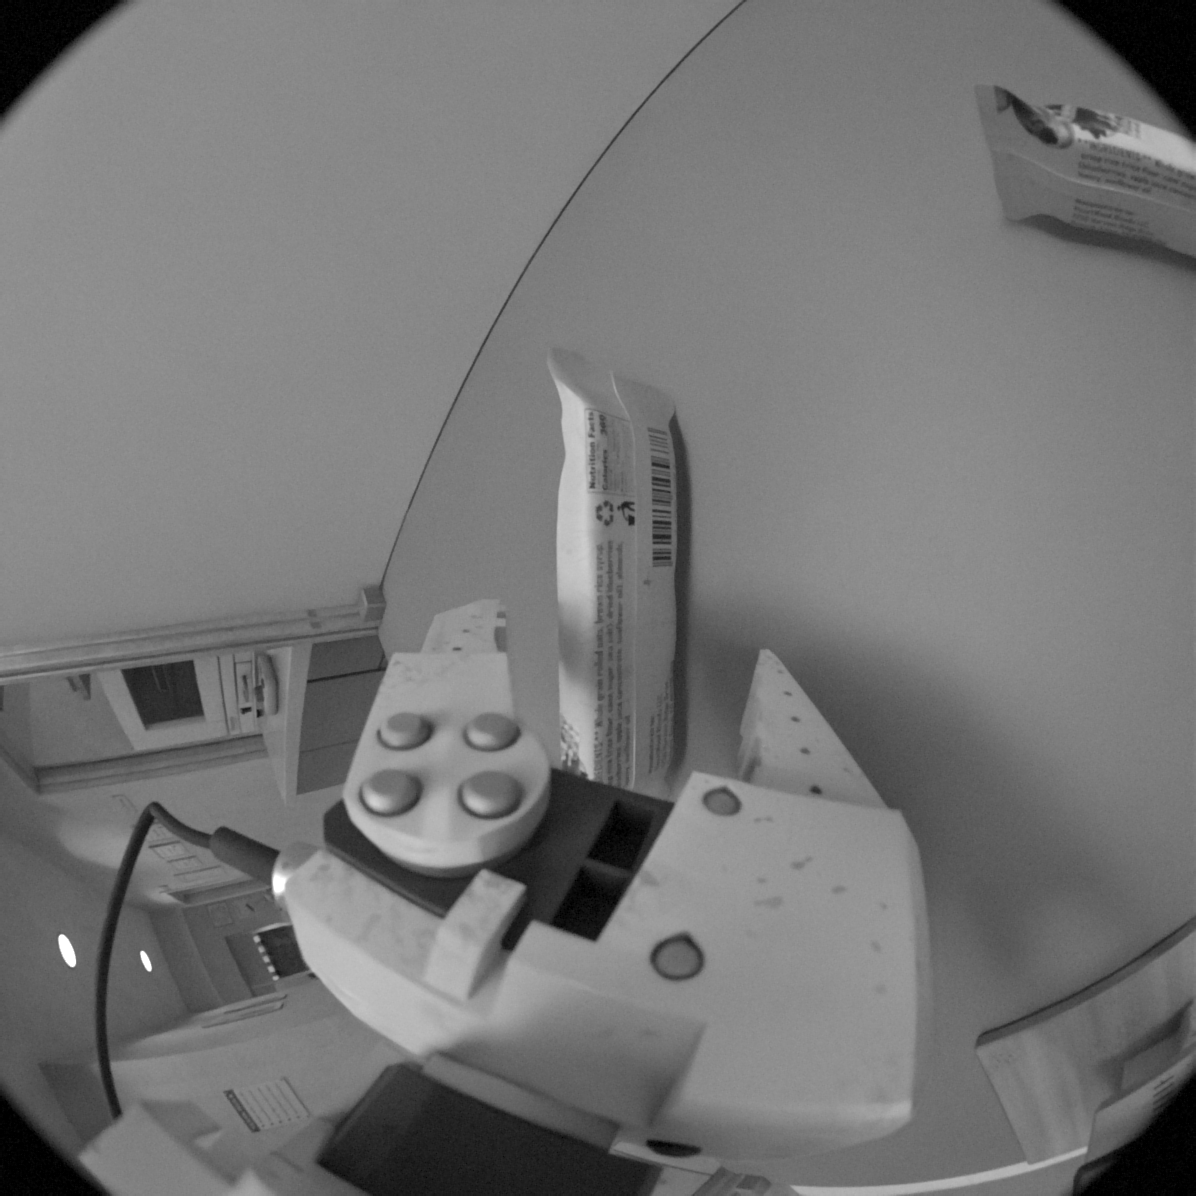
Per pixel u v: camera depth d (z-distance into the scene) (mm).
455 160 145
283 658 546
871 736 129
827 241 115
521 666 245
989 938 91
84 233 58
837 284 117
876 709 128
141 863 1776
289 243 137
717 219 141
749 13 86
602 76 126
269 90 67
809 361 130
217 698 743
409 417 262
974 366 93
